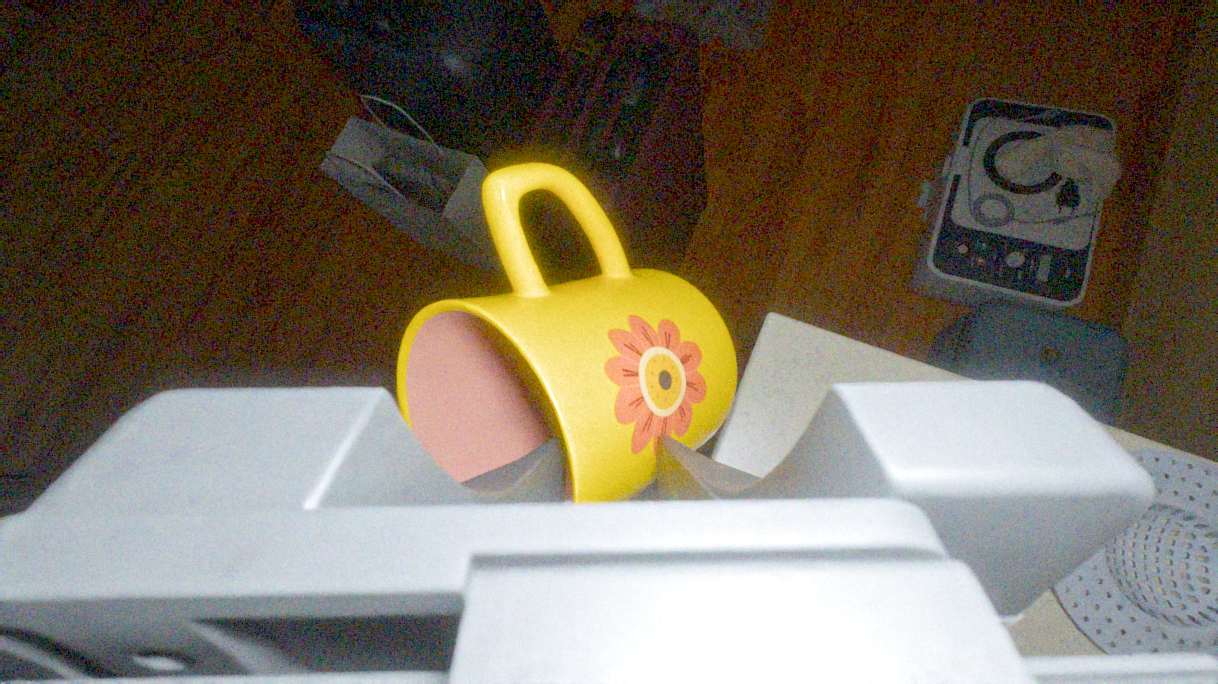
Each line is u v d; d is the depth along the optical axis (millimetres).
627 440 138
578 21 1397
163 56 1737
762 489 58
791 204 1118
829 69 1195
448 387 182
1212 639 229
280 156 1484
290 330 1299
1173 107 953
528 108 867
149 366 1360
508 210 137
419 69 728
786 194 1127
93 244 1541
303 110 1520
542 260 782
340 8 700
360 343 1244
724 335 188
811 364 318
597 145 623
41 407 1397
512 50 778
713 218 1147
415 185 1004
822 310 1039
